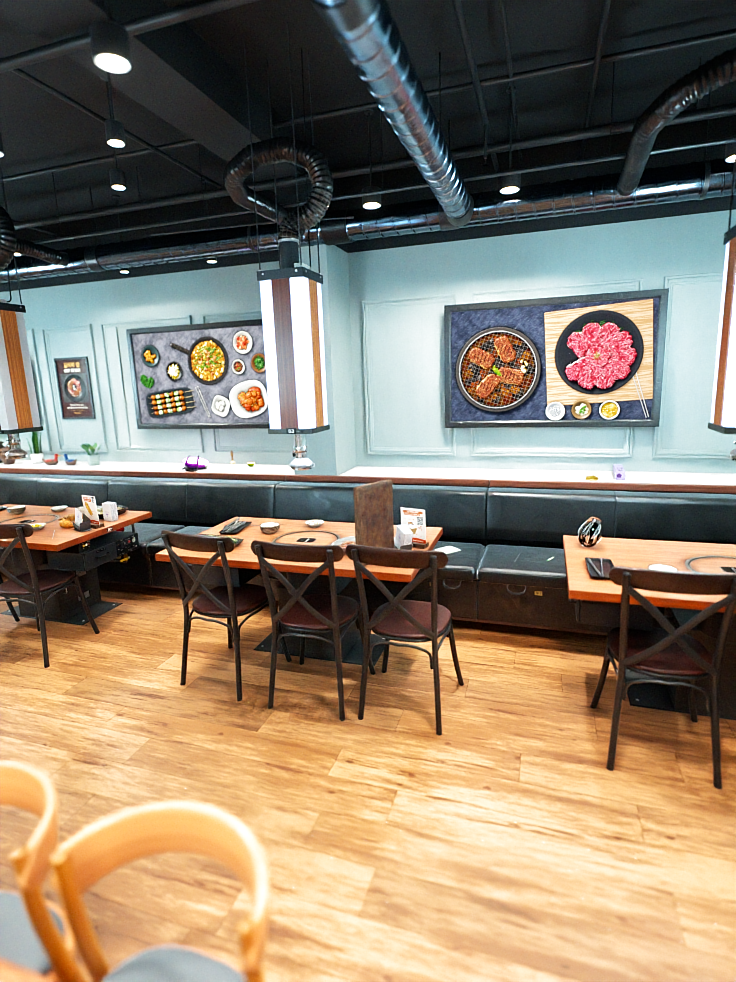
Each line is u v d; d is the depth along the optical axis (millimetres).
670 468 4078
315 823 2039
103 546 3623
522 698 2778
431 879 1795
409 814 2065
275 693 2899
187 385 5170
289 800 2155
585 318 3995
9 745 2549
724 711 2563
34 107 3177
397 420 4666
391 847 1923
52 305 5566
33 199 4705
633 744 2408
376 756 2389
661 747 2383
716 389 2370
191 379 5143
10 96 3050
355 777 2267
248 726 2629
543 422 4214
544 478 4008
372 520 2659
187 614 2964
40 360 5757
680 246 3784
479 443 4486
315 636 2641
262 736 2551
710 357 3858
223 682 3024
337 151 3934
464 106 3341
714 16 2566
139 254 4309
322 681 2999
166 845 1134
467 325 4264
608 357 3998
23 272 4715
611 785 2175
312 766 2341
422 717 2651
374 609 3681
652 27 2633
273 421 2919
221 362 5008
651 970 1501
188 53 2504
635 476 3964
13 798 1272
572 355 4071
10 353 3530
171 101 2683
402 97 1966
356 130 3613
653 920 1636
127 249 4328
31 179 4258
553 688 2857
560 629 3309
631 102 3364
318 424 2938
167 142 3694
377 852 1904
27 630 3766
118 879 1835
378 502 2675
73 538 3340
